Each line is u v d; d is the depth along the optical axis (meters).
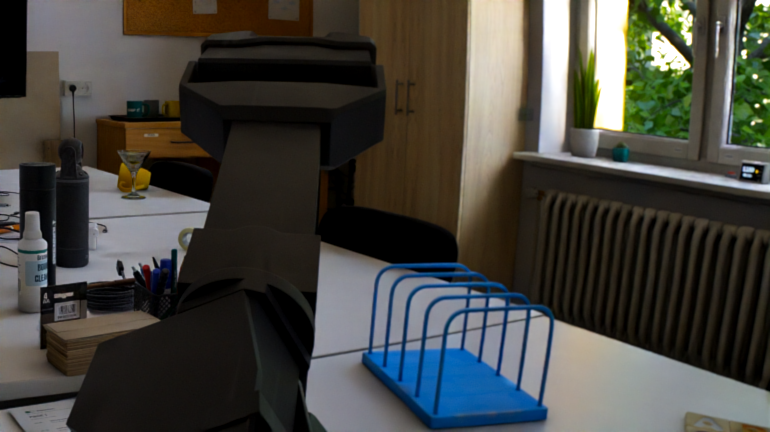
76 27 4.275
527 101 3.486
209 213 0.306
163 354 0.242
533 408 0.924
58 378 1.106
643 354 1.122
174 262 1.231
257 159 0.337
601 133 3.284
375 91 0.369
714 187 2.438
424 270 1.721
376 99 0.366
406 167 3.798
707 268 2.478
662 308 2.683
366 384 1.089
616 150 3.077
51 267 1.512
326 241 2.052
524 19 3.397
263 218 0.298
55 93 4.284
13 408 1.055
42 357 1.182
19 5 3.752
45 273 1.397
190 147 4.092
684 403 0.927
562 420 0.920
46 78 4.263
